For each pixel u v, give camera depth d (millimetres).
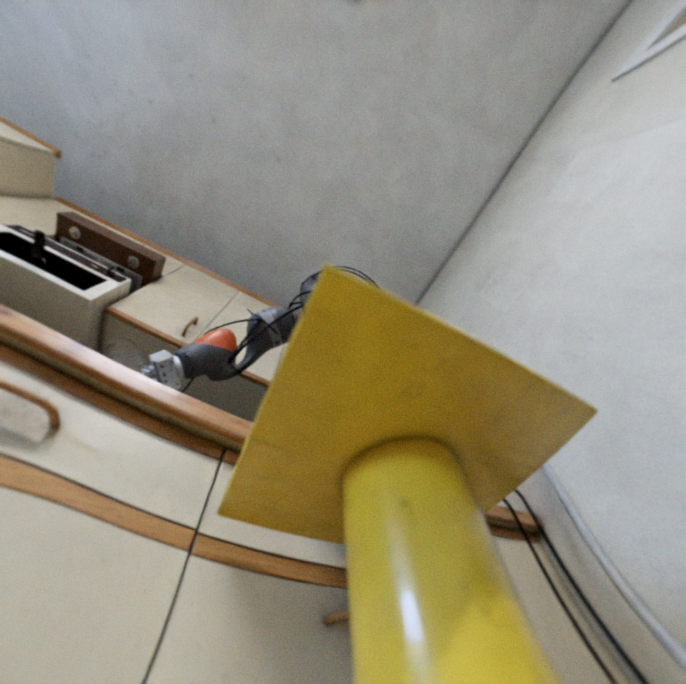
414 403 233
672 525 460
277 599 297
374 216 1753
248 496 293
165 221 1707
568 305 904
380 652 127
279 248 1836
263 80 1343
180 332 1022
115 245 1083
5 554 205
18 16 1179
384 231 1801
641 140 837
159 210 1669
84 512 258
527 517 660
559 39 1254
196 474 381
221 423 435
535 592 495
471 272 1576
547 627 435
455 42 1259
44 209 1143
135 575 242
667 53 910
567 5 1200
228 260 1860
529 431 258
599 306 788
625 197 814
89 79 1275
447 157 1576
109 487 296
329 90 1386
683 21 957
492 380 224
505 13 1202
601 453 623
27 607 191
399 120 1473
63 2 1154
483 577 145
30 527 223
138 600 227
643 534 485
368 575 168
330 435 248
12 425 277
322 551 383
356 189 1671
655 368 582
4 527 215
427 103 1422
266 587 303
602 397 681
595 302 806
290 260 1878
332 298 187
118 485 305
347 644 285
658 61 924
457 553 158
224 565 301
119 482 309
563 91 1360
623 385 639
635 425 577
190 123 1430
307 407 231
